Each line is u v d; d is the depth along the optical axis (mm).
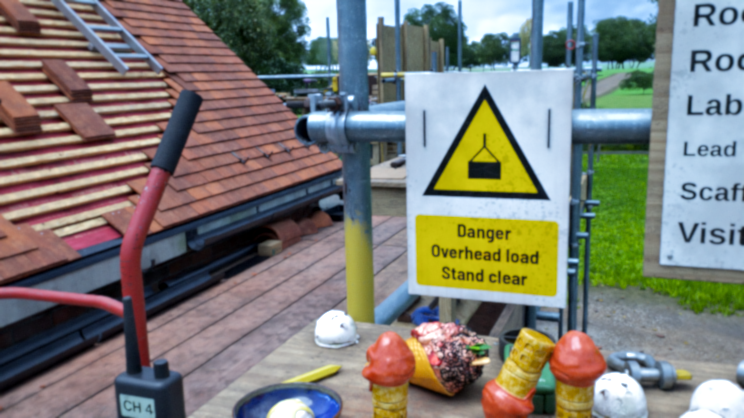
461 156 1027
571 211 5104
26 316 2978
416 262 1086
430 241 1071
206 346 3114
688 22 872
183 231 3942
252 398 765
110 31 4885
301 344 987
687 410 773
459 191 1038
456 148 1027
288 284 3997
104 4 5244
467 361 787
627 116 945
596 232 15670
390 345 704
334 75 10570
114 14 5193
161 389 607
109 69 4736
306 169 5446
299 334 1026
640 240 14895
